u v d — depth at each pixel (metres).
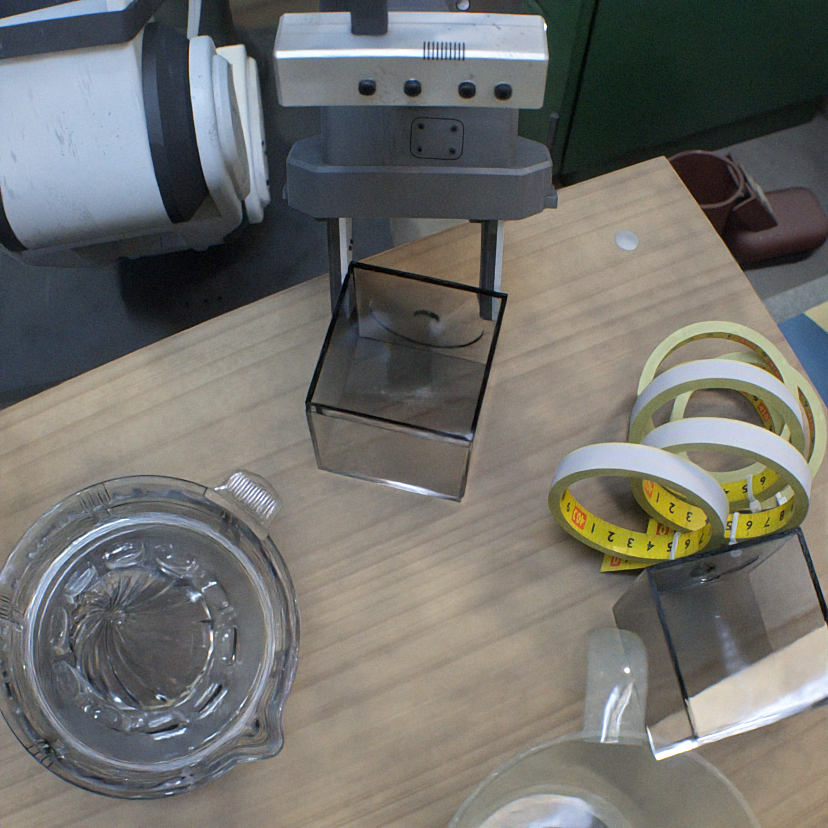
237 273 1.068
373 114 0.409
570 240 0.566
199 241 0.780
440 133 0.415
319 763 0.469
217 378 0.533
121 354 1.034
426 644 0.489
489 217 0.436
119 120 0.566
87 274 1.066
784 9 1.059
